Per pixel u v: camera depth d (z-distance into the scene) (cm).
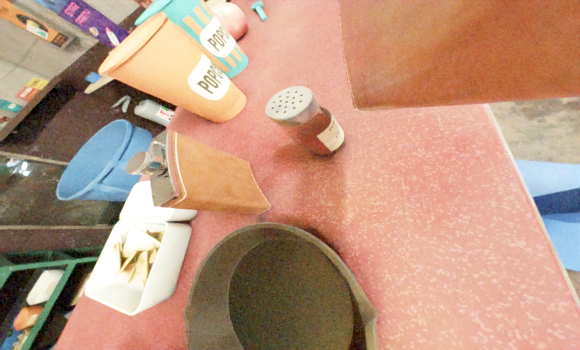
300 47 35.0
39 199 141.2
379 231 16.1
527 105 90.9
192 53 24.5
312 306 15.4
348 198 18.6
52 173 148.0
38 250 138.0
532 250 12.0
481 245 13.1
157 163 13.8
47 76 150.1
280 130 27.2
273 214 21.4
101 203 170.2
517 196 13.4
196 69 25.2
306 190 21.0
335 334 13.9
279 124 15.3
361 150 20.3
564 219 65.3
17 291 128.6
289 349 14.7
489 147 15.4
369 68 5.9
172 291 21.9
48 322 137.9
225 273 19.4
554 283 11.1
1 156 129.7
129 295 22.9
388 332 13.2
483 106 17.0
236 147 29.8
